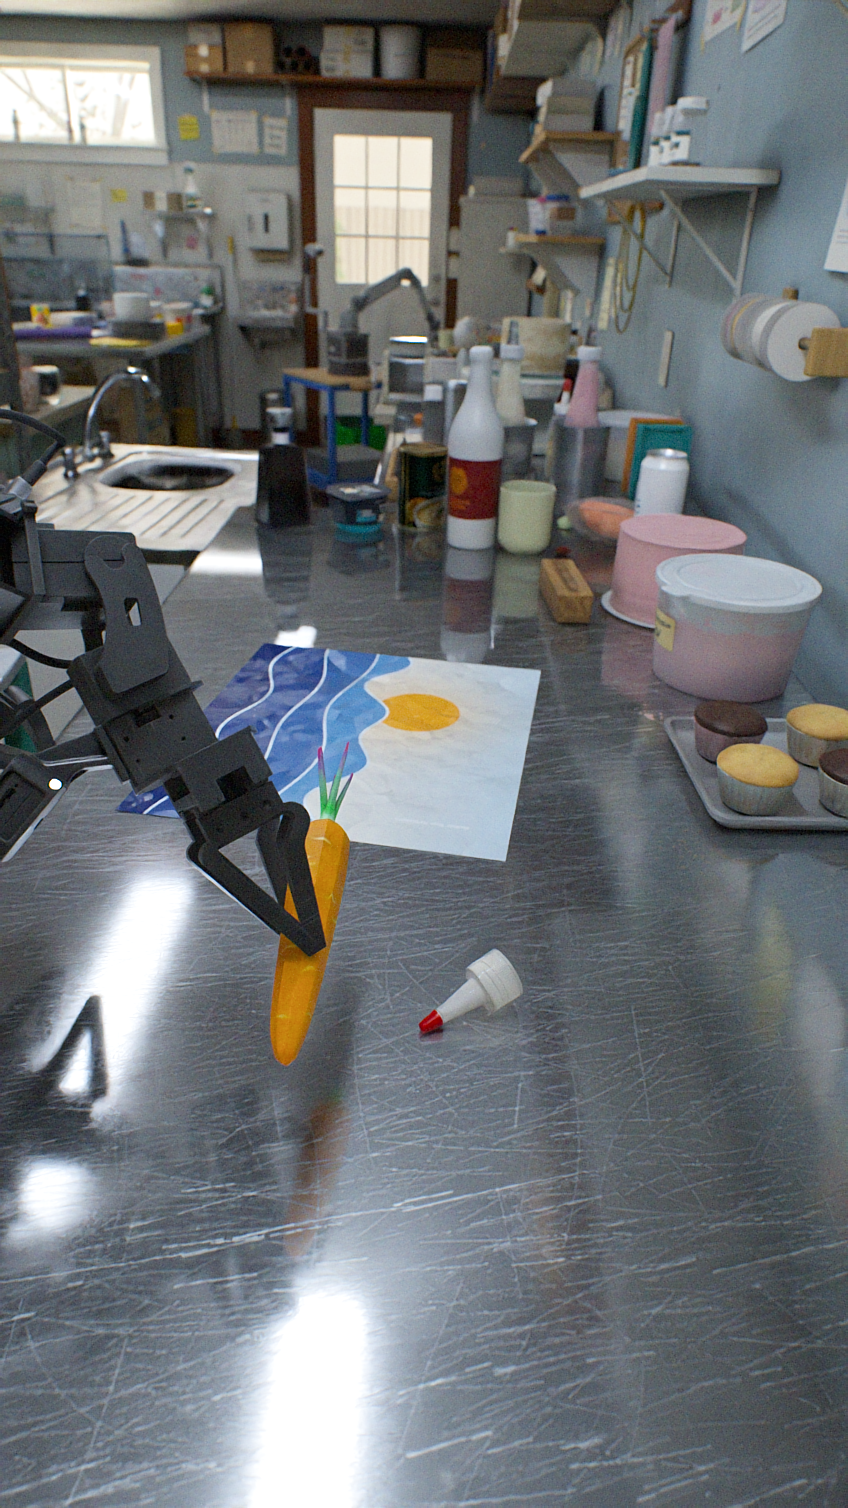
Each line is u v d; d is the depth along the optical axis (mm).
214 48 5487
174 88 5793
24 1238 439
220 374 6474
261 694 960
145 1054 539
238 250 6203
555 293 4123
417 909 663
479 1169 479
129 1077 524
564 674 1031
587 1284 428
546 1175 477
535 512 1378
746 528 1528
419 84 5581
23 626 466
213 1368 392
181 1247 438
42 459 553
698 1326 413
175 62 5731
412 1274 430
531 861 719
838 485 1183
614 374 2747
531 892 684
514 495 1371
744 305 1292
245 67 5517
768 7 1503
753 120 1568
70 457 1959
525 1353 401
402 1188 468
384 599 1226
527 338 2007
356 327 4988
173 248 6205
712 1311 419
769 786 756
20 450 2359
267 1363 394
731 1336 410
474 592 1261
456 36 5433
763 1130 506
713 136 1804
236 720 907
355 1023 565
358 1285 424
